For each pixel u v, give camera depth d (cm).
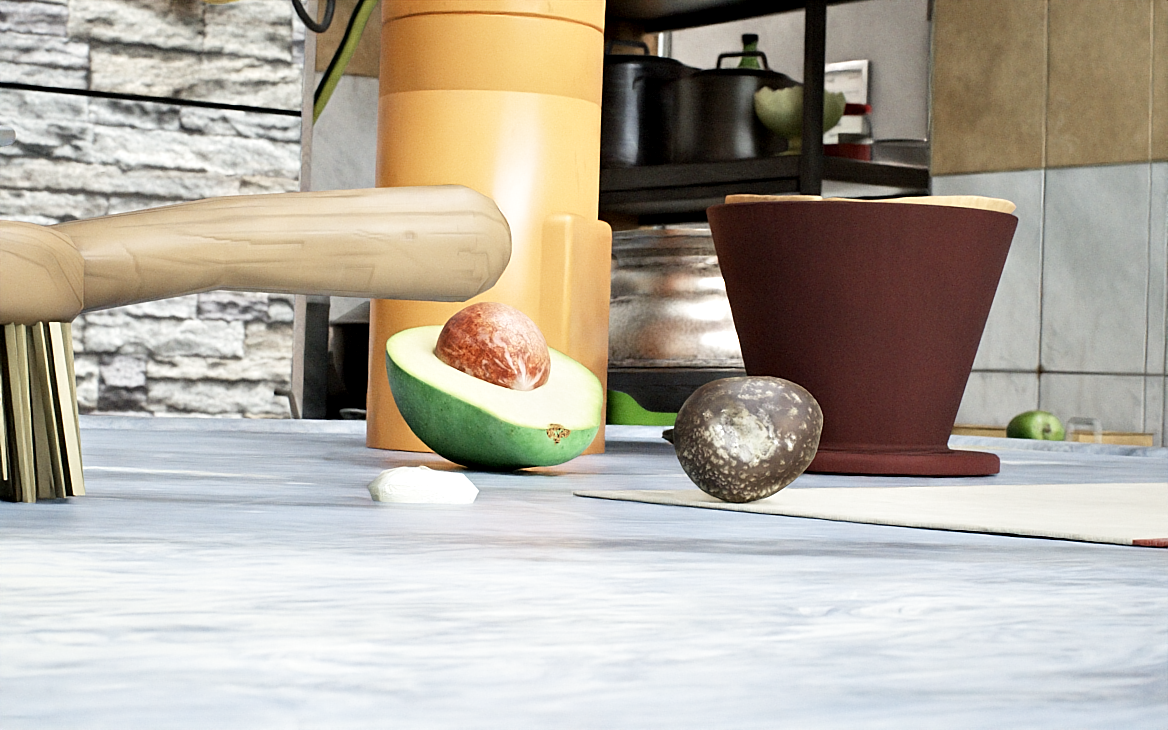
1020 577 40.3
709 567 40.6
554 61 89.3
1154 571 42.3
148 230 53.5
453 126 88.6
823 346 81.9
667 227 647.8
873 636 30.4
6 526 43.8
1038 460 103.6
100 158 181.5
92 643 26.6
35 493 52.0
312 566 38.0
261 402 190.2
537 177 89.0
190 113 186.1
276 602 32.1
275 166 190.7
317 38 424.8
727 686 25.1
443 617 31.0
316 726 21.3
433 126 88.9
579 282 90.0
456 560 40.2
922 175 382.0
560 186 89.6
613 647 28.3
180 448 84.3
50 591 32.2
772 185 372.2
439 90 88.9
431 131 88.9
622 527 50.3
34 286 50.5
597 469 79.4
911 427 82.7
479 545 43.8
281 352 191.2
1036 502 64.7
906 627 31.6
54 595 31.7
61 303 51.3
